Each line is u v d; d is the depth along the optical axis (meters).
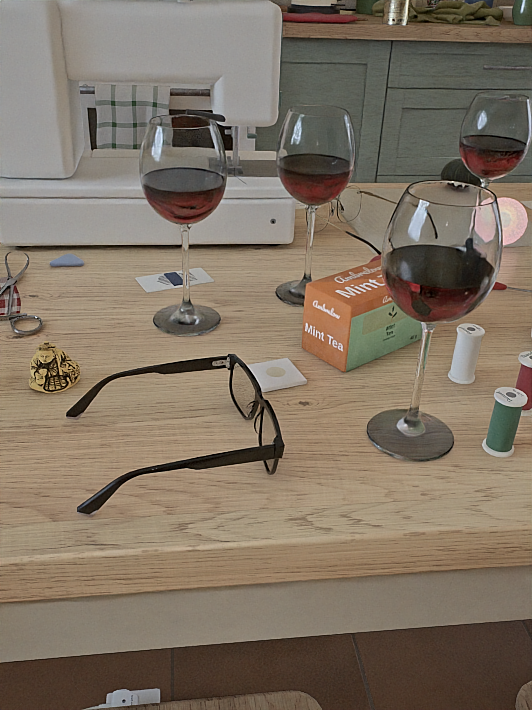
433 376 0.672
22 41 0.800
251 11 0.829
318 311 0.671
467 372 0.657
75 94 0.909
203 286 0.831
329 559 0.489
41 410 0.598
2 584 0.462
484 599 0.593
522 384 0.610
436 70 2.301
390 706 1.187
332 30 2.156
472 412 0.621
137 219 0.898
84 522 0.485
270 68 0.861
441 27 2.192
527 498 0.524
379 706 1.186
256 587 0.551
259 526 0.488
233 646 1.276
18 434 0.568
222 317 0.763
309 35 2.155
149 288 0.818
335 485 0.528
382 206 1.123
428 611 0.591
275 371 0.658
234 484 0.525
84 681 1.205
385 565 0.499
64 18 0.807
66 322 0.739
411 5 2.409
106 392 0.626
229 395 0.630
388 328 0.686
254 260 0.908
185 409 0.608
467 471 0.549
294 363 0.683
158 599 0.544
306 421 0.599
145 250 0.923
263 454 0.502
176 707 0.685
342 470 0.544
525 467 0.556
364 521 0.496
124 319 0.750
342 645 1.287
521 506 0.516
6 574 0.458
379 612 0.584
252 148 2.301
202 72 0.854
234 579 0.487
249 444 0.568
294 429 0.588
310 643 1.288
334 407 0.619
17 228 0.885
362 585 0.565
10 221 0.880
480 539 0.498
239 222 0.917
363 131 2.361
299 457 0.556
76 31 0.815
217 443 0.568
